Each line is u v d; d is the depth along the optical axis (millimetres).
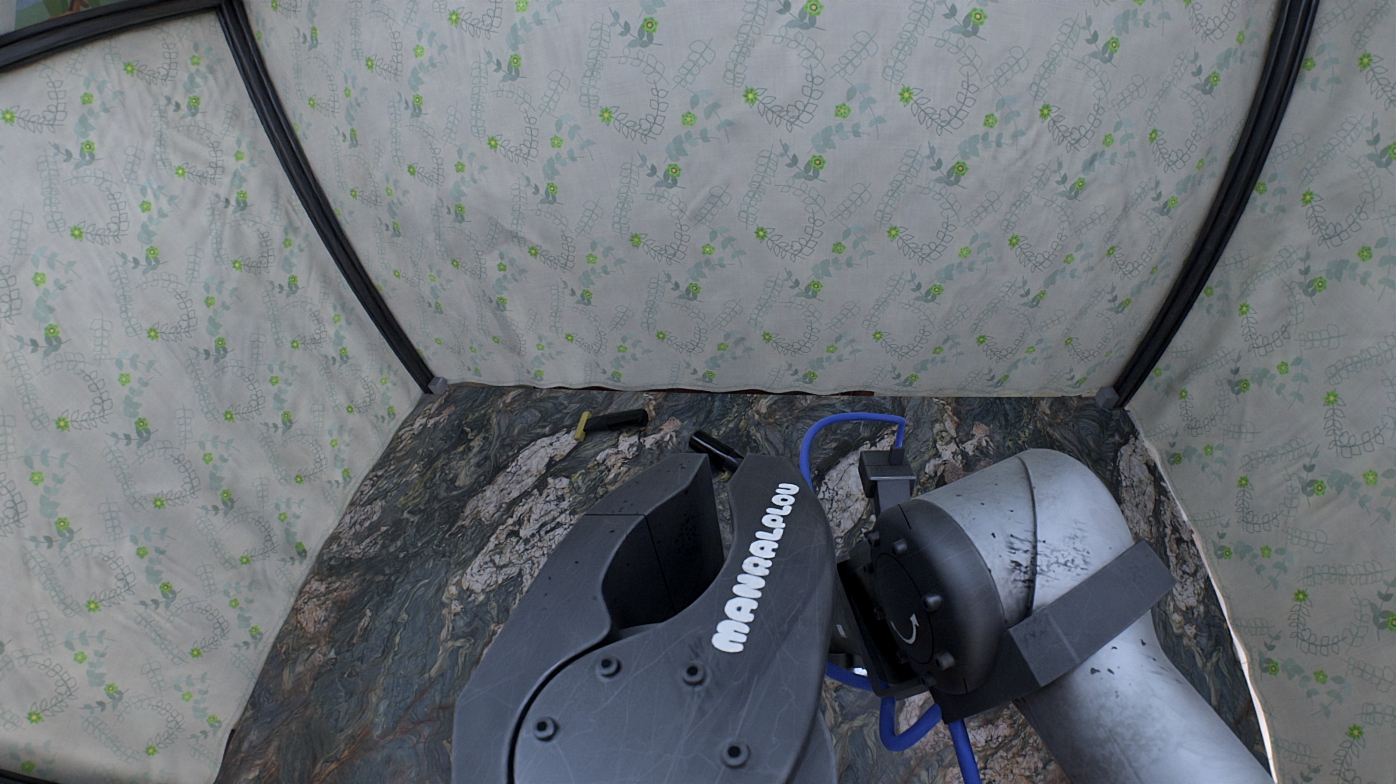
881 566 119
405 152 411
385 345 642
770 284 508
